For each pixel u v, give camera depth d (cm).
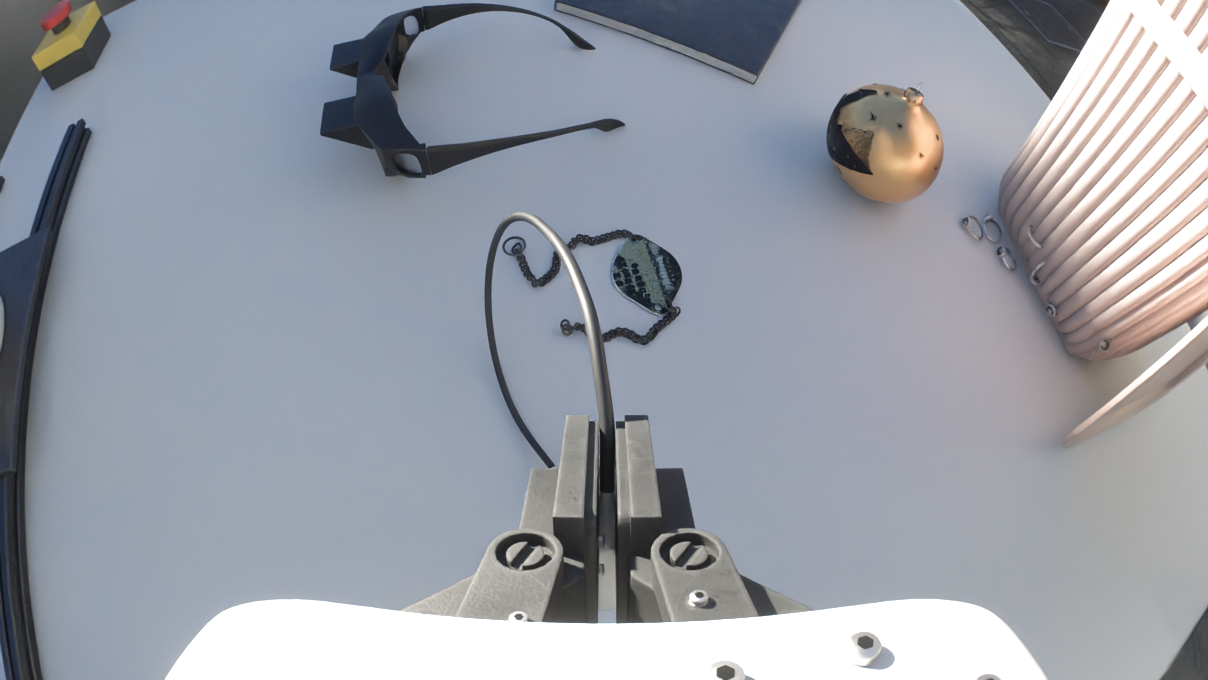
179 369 25.7
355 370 27.0
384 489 24.6
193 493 23.0
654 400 27.8
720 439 27.2
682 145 35.4
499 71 37.3
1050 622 23.3
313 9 40.5
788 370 29.1
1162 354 33.3
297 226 30.3
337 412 25.9
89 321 26.1
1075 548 25.4
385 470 25.0
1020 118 44.0
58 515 20.7
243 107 34.6
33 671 15.5
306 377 26.5
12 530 18.3
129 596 19.9
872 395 28.9
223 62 37.0
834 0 47.8
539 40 39.2
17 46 45.3
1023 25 236.0
